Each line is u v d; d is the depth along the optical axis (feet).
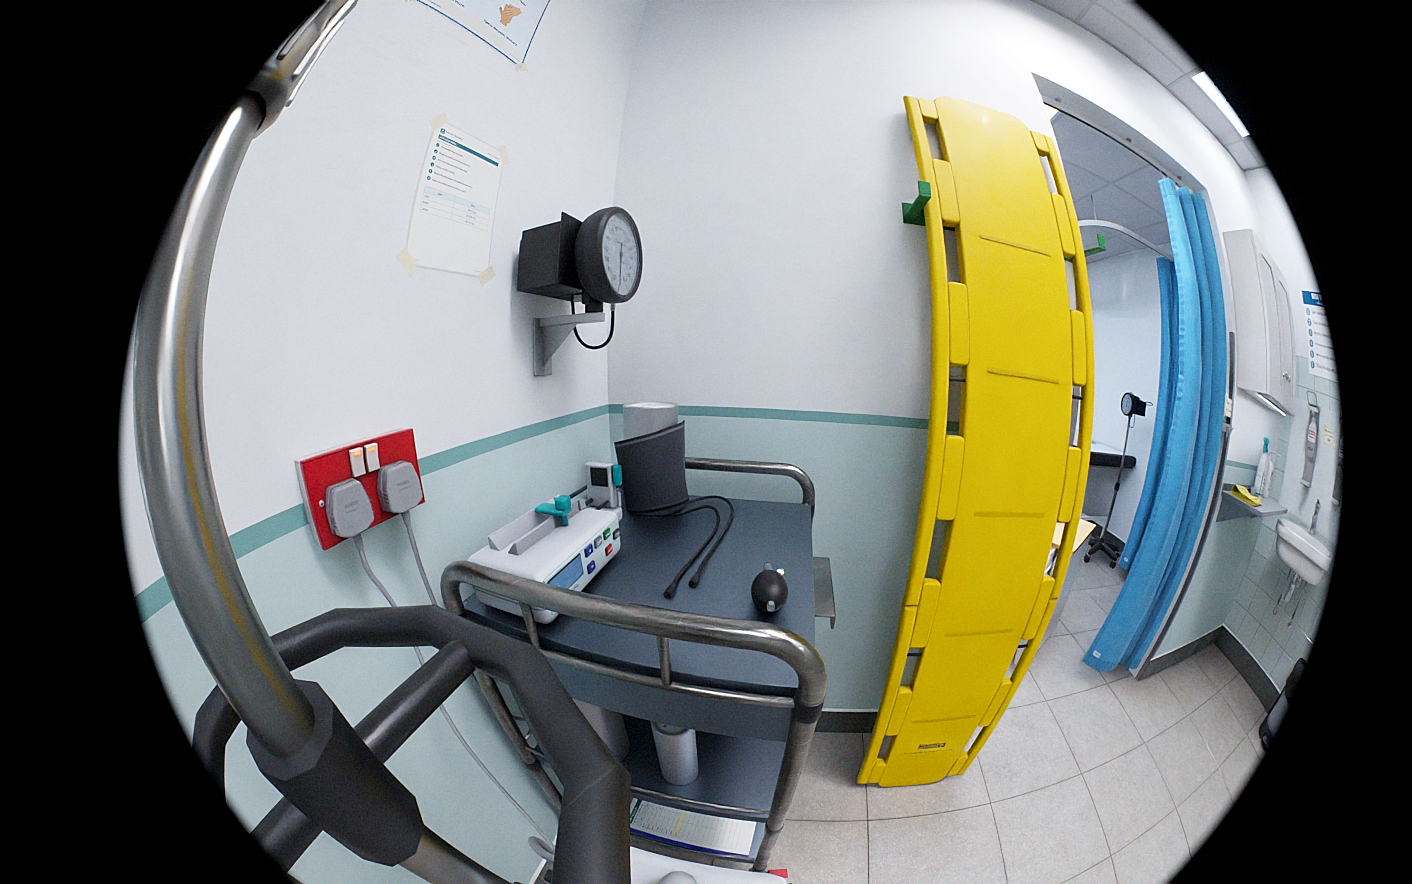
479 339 1.440
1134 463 5.436
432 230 1.010
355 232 0.667
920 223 2.061
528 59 1.030
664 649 0.982
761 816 1.281
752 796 1.405
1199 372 1.667
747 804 1.356
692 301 2.499
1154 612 2.370
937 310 1.929
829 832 2.086
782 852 1.926
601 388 2.668
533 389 1.896
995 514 2.031
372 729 0.174
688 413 2.704
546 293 1.726
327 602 0.688
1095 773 1.609
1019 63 1.293
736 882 0.339
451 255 1.153
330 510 0.667
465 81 0.774
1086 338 1.725
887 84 1.757
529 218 1.580
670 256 2.441
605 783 0.205
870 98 1.834
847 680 3.067
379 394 0.949
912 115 1.700
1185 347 1.798
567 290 1.713
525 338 1.770
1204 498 1.853
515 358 1.715
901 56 1.620
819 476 2.649
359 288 0.766
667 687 1.023
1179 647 2.195
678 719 1.150
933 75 1.627
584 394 2.442
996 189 1.704
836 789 2.552
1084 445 1.829
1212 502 1.826
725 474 2.768
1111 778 1.404
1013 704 3.092
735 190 2.240
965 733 2.260
